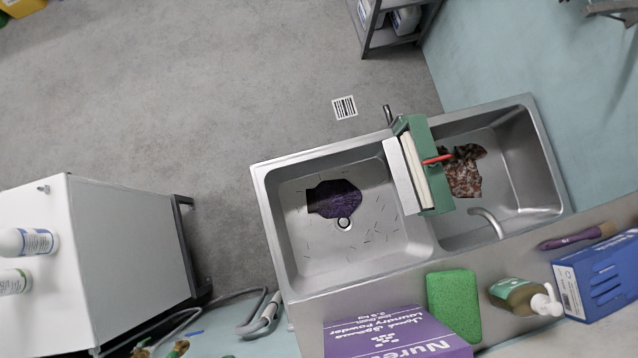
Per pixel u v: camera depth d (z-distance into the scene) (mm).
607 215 673
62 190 1017
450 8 1797
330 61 2305
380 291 653
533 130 1320
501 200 1540
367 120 2240
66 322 953
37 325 950
